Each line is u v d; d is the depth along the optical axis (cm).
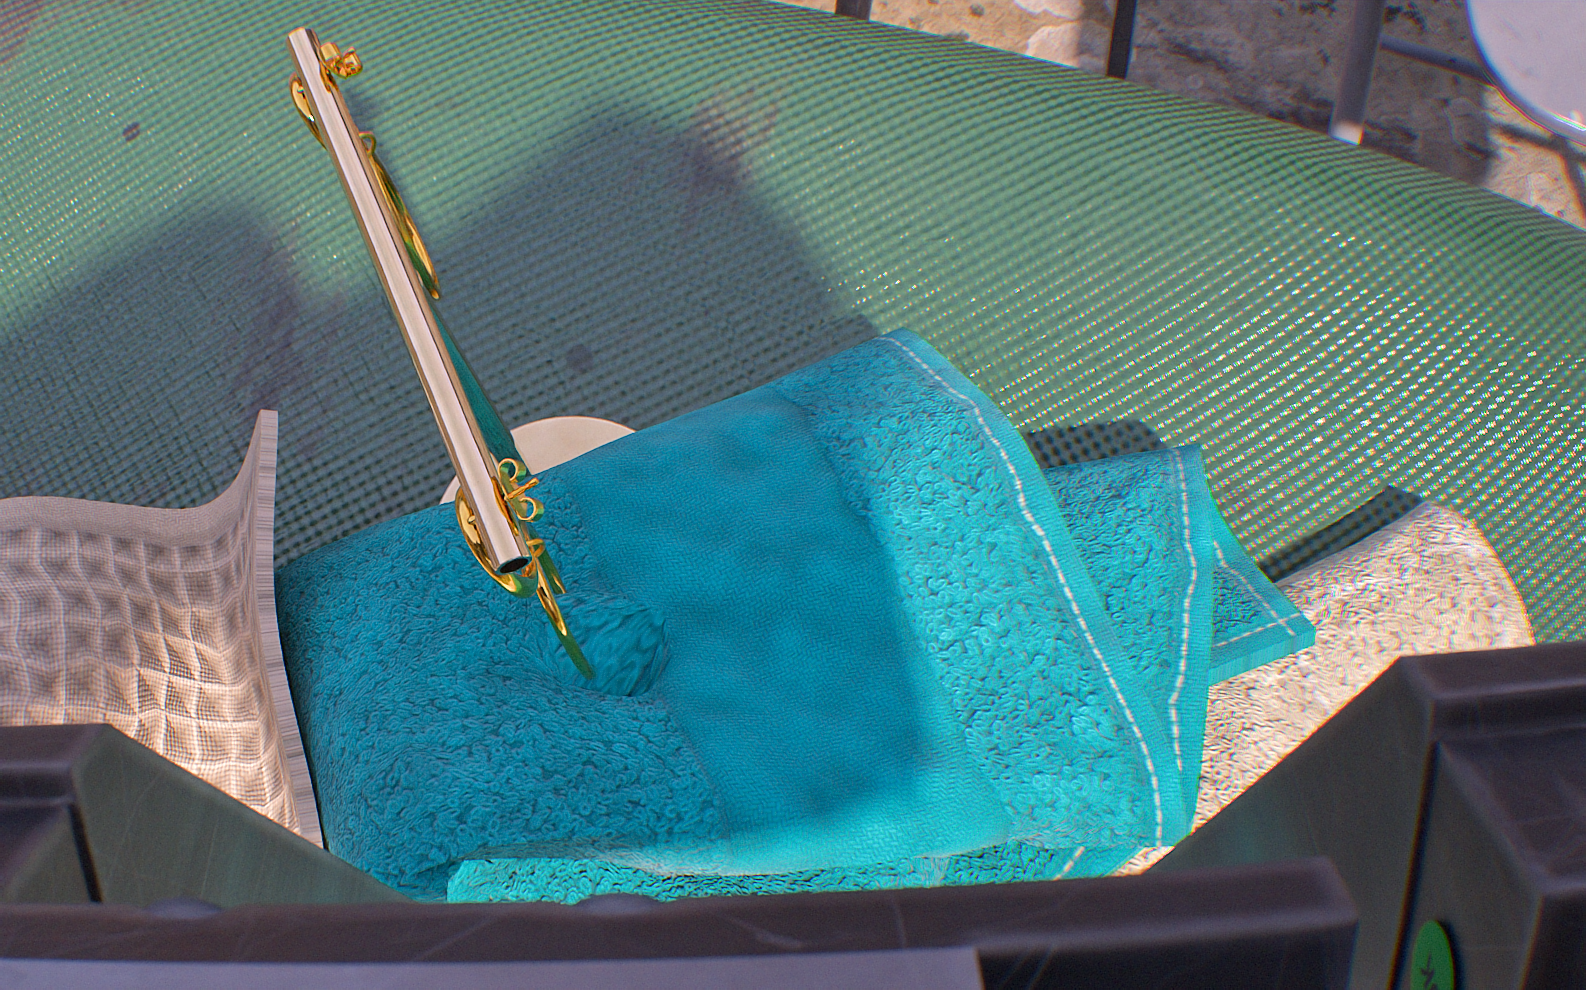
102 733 7.9
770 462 26.9
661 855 23.3
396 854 23.0
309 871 11.1
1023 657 24.6
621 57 36.0
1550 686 6.1
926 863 24.9
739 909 5.4
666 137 35.0
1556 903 5.0
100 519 31.1
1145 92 33.0
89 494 36.5
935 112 33.7
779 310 33.4
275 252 36.7
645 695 24.6
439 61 37.1
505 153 35.9
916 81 34.2
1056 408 31.1
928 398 27.3
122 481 36.4
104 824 7.9
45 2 39.6
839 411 27.5
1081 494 26.9
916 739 24.2
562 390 34.2
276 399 35.9
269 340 36.2
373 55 37.5
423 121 36.6
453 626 25.9
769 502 26.4
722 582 25.7
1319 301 29.7
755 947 5.1
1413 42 84.1
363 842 23.7
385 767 23.9
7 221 38.7
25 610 28.3
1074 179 32.1
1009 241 32.2
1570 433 27.4
